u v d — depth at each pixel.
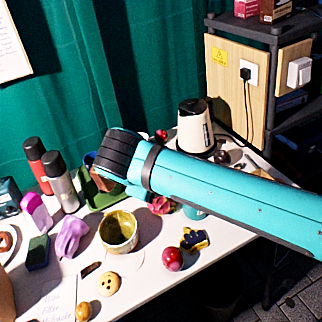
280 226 0.292
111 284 0.738
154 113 1.449
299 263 1.364
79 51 1.175
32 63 1.097
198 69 1.450
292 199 0.297
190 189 0.350
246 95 1.023
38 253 0.843
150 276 0.752
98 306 0.712
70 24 1.115
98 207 0.987
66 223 0.865
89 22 1.048
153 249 0.817
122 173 0.413
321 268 1.327
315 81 1.134
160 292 0.721
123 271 0.777
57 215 0.994
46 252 0.847
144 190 0.519
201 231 0.828
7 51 0.996
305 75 0.853
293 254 1.405
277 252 1.427
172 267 0.723
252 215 0.308
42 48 1.108
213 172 0.348
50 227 0.951
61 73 1.191
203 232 0.824
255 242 1.379
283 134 1.328
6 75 1.028
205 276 1.351
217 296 1.302
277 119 1.049
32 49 1.081
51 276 0.804
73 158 1.369
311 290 1.258
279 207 0.298
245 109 1.009
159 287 0.724
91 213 0.973
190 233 0.829
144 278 0.751
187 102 1.061
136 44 1.255
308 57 0.887
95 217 0.955
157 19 1.239
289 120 1.031
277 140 1.382
